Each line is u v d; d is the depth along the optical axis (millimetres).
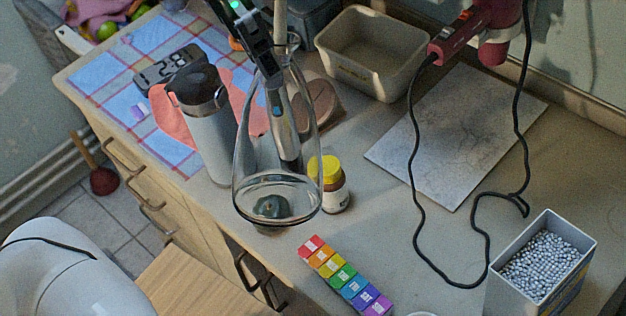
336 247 1112
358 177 1196
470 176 1157
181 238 1731
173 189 1387
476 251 1074
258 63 678
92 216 2330
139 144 1312
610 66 1112
